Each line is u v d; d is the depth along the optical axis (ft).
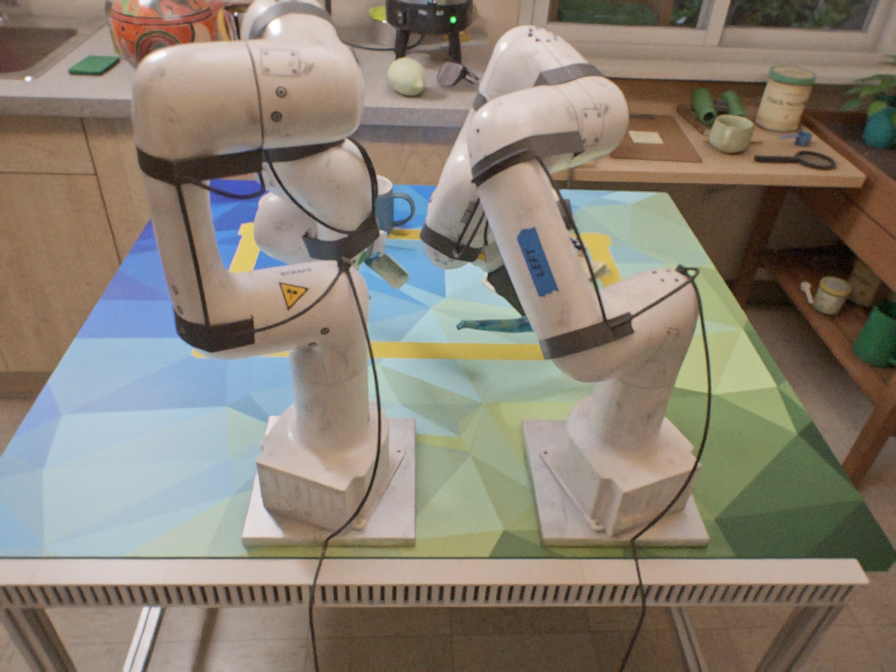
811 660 4.910
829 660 4.917
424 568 2.455
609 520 2.501
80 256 5.480
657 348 2.133
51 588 2.363
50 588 2.360
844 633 5.087
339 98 1.745
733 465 2.905
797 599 2.580
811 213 7.773
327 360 2.208
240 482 2.706
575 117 2.079
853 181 5.650
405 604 2.486
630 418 2.406
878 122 6.267
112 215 5.281
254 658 4.726
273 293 2.050
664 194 4.934
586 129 2.107
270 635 4.860
